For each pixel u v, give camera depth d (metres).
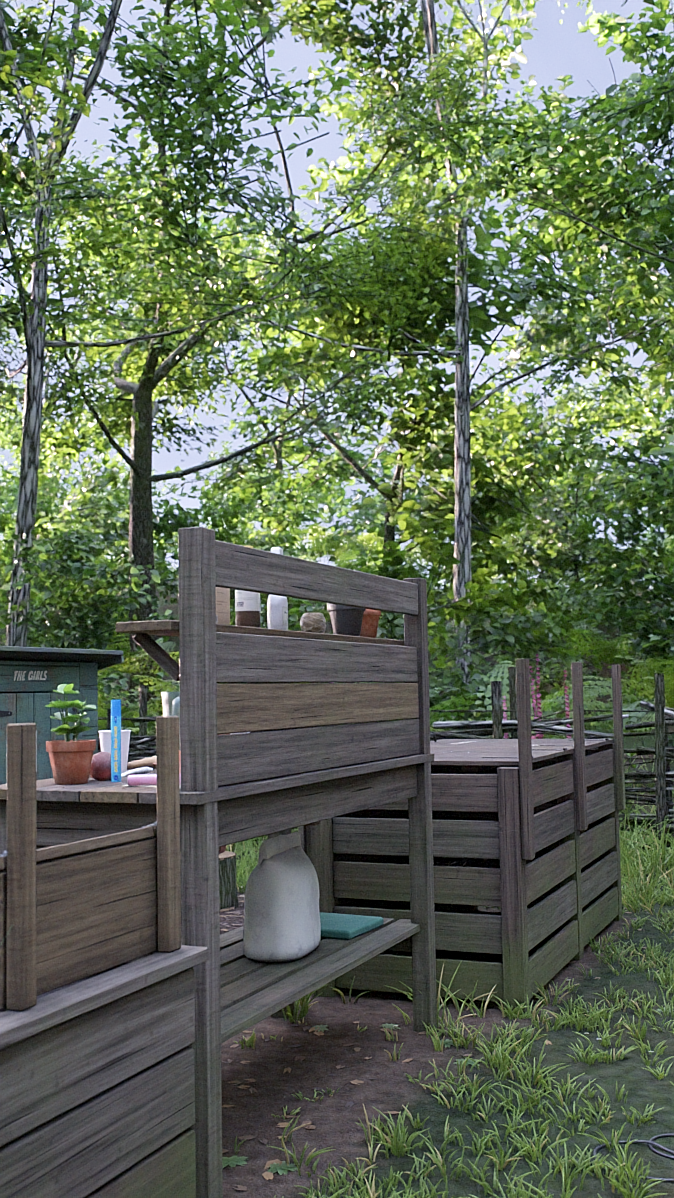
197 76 13.166
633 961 4.608
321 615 3.333
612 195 17.125
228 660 2.653
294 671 2.961
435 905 5.408
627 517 25.416
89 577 11.197
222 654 2.629
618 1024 3.720
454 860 4.896
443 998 4.109
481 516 28.624
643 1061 3.379
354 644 3.322
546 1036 3.642
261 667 2.798
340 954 3.326
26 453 13.057
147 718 8.426
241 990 2.945
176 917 2.154
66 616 10.788
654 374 30.842
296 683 2.974
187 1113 2.119
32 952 1.781
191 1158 2.125
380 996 4.155
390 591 3.577
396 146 23.730
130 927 2.076
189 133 12.308
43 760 4.894
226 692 2.640
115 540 31.849
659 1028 3.659
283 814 2.894
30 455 13.055
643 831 7.255
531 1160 2.692
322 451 46.579
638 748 7.031
